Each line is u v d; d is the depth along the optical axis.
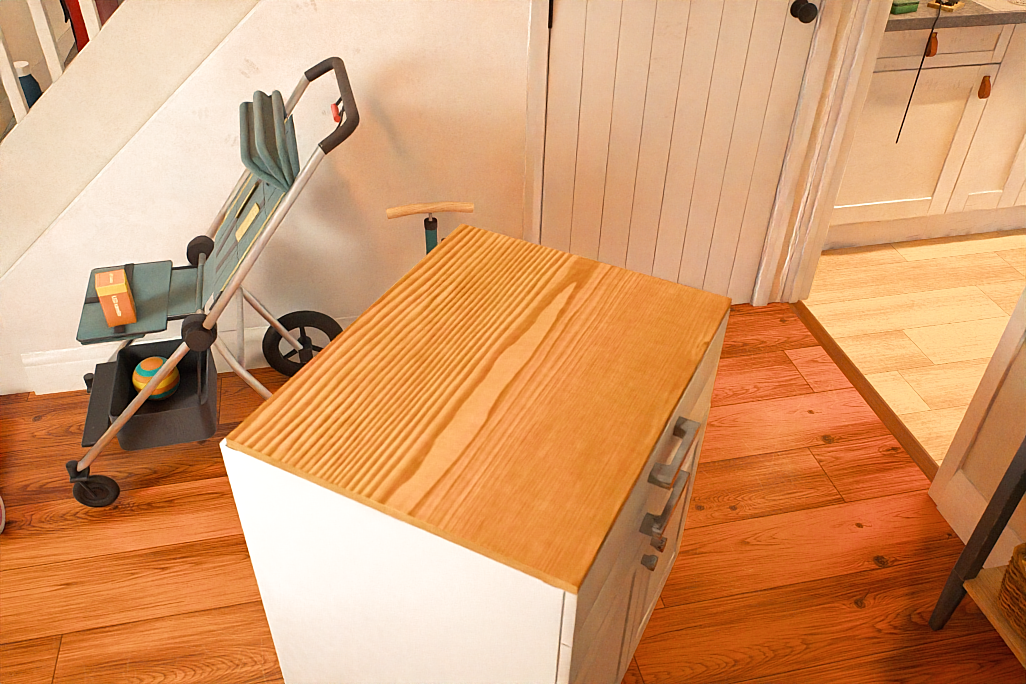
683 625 2.011
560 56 2.322
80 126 2.197
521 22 2.240
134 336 2.011
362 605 1.469
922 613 2.047
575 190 2.590
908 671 1.928
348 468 1.318
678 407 1.477
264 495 1.412
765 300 3.011
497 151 2.453
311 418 1.403
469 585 1.276
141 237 2.381
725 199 2.729
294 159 1.913
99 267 2.409
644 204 2.674
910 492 2.349
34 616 2.001
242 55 2.141
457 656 1.414
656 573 1.882
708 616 2.031
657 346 1.565
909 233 3.365
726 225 2.793
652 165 2.594
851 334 2.904
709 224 2.776
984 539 1.795
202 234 2.414
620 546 1.363
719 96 2.499
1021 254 3.323
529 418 1.411
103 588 2.064
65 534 2.189
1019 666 1.942
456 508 1.258
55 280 2.404
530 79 2.327
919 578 2.126
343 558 1.408
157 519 2.232
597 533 1.226
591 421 1.407
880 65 2.800
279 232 2.462
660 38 2.351
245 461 1.378
